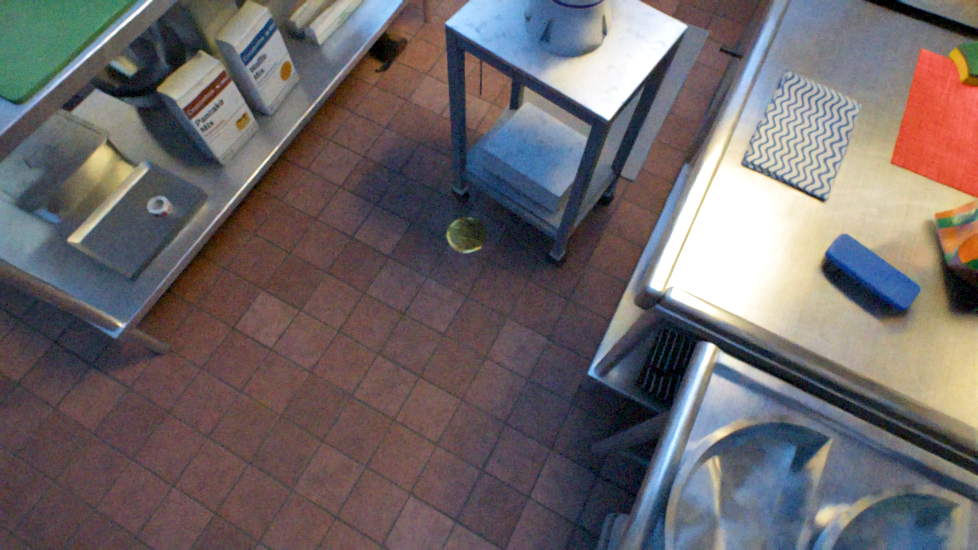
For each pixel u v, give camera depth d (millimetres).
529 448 1614
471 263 1852
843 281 904
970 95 1072
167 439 1601
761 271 908
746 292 892
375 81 2164
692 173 984
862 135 1027
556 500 1559
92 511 1522
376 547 1499
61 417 1619
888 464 755
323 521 1523
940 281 908
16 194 1511
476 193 1964
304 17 1867
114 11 1050
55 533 1496
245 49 1534
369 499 1548
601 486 1576
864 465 753
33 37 1018
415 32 2276
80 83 1028
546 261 1862
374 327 1754
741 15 2358
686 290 891
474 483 1574
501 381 1694
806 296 892
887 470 751
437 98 2137
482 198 1956
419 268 1840
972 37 1154
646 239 1906
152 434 1608
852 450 761
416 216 1920
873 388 792
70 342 1712
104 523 1509
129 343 1715
